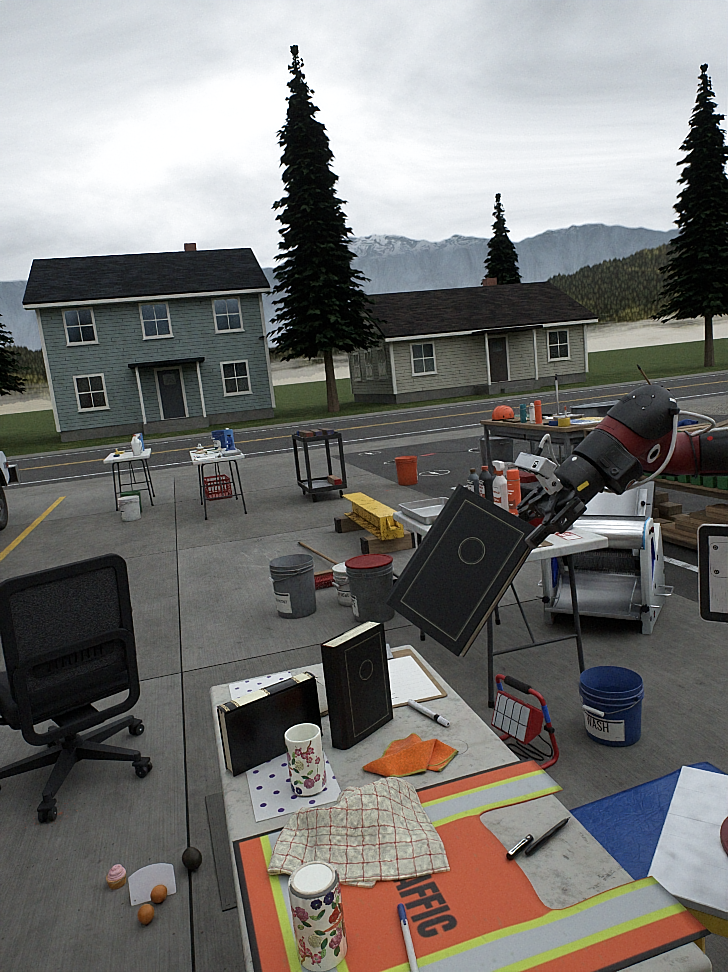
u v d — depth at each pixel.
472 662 3.568
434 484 9.020
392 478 9.882
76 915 2.096
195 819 2.504
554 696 3.126
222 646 4.149
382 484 9.452
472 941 0.966
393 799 1.223
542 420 7.213
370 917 1.027
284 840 1.183
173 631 4.499
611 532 3.689
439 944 0.967
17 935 2.041
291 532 7.062
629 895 1.018
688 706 2.922
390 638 4.001
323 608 4.641
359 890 1.083
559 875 1.074
